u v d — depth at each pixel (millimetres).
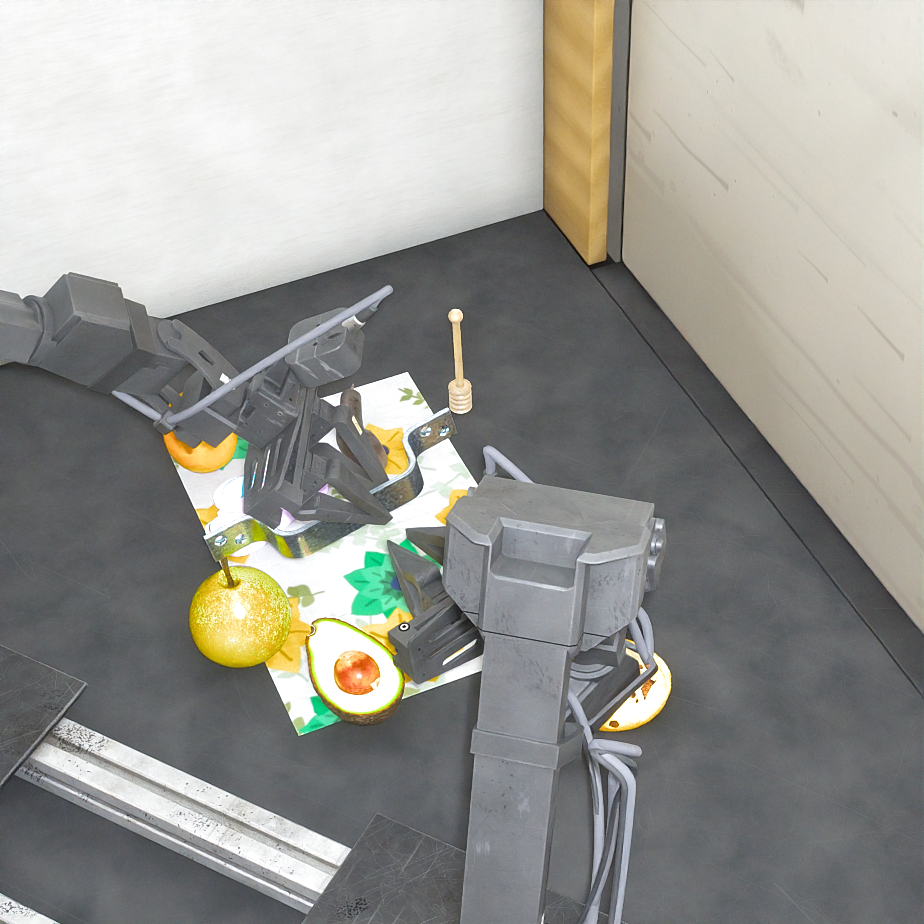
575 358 1652
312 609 1445
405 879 1213
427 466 1557
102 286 1201
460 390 1587
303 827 1252
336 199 1698
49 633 1436
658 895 1251
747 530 1494
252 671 1403
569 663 878
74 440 1594
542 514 888
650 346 1667
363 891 1207
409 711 1371
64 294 1181
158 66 1530
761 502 1516
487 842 911
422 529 1318
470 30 1635
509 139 1736
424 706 1374
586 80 1613
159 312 1700
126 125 1555
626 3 1795
